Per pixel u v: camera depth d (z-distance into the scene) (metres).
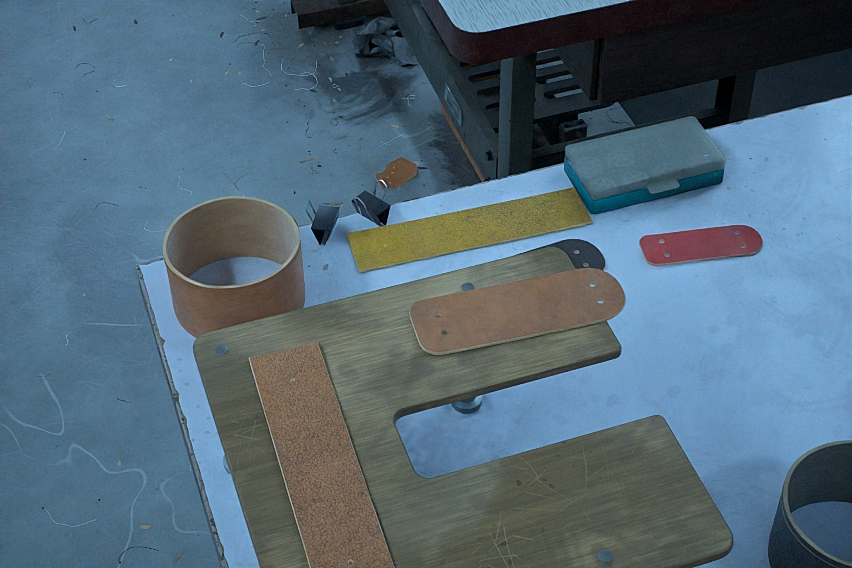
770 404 1.199
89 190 2.544
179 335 1.261
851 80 2.733
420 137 2.635
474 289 1.110
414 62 2.789
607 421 1.189
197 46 2.836
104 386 2.228
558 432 1.181
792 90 2.714
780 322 1.264
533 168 2.092
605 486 0.979
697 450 1.167
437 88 2.286
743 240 1.332
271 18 2.899
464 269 1.125
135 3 2.940
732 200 1.374
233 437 1.012
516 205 1.368
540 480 0.983
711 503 0.968
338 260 1.324
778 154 1.420
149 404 2.202
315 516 0.960
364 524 0.955
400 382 1.045
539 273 1.121
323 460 0.993
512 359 1.059
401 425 1.188
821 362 1.231
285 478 0.982
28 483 2.100
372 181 2.553
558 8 1.596
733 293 1.289
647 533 0.952
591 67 1.683
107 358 2.268
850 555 1.096
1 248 2.444
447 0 1.609
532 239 1.340
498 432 1.182
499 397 1.208
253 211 1.287
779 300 1.282
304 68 2.783
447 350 1.061
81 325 2.318
